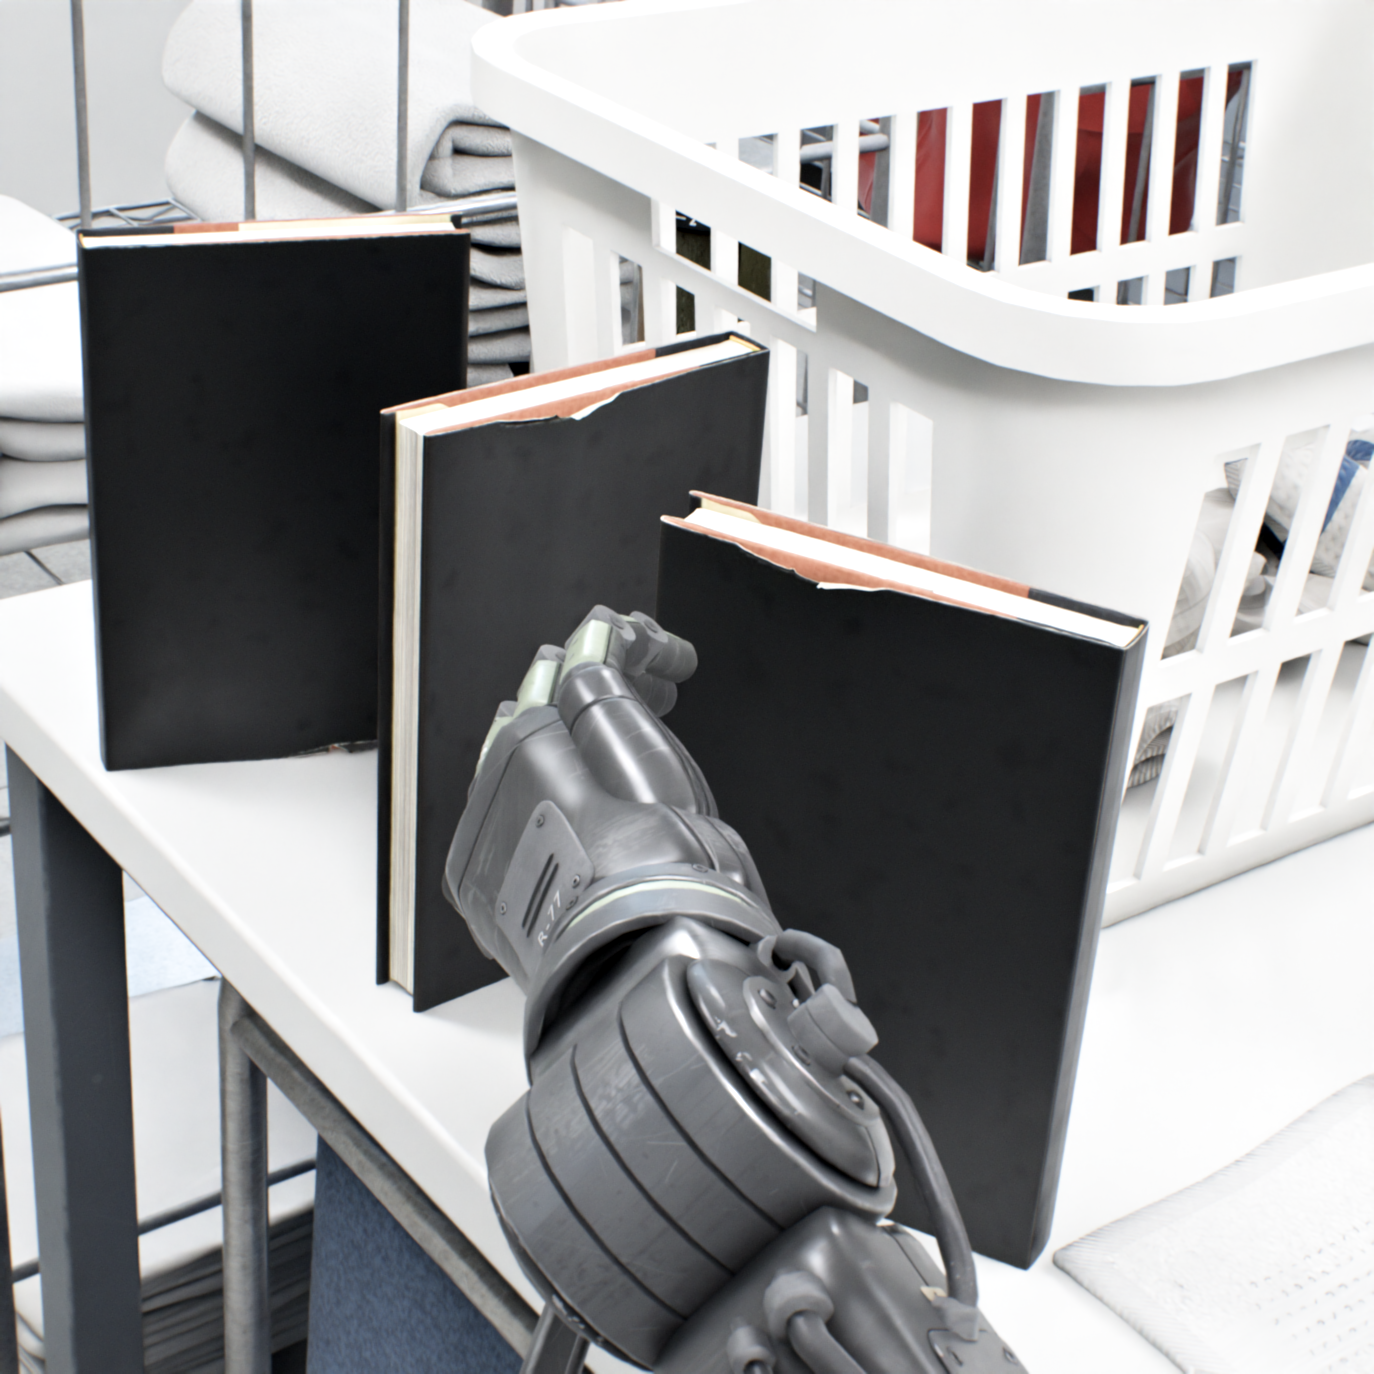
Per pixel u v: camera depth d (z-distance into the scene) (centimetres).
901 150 122.5
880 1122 52.2
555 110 99.9
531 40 108.2
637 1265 49.3
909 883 78.9
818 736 78.2
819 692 77.6
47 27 339.8
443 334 101.8
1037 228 173.8
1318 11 135.8
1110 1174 87.4
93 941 122.9
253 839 102.5
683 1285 49.5
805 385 199.6
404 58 135.3
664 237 115.9
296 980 94.4
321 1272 128.1
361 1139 117.1
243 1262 131.6
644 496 89.8
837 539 78.0
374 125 155.4
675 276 99.1
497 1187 50.7
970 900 78.2
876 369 90.5
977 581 76.2
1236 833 106.3
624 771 62.8
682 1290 49.5
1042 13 125.0
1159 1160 88.2
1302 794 109.5
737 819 81.1
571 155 99.7
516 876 63.9
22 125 343.4
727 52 114.8
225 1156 128.9
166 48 173.8
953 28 122.0
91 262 96.3
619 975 56.1
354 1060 91.3
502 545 86.4
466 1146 86.6
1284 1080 92.6
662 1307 49.6
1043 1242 83.3
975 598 75.4
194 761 107.1
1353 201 138.6
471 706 88.5
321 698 107.3
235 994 124.2
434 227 101.4
